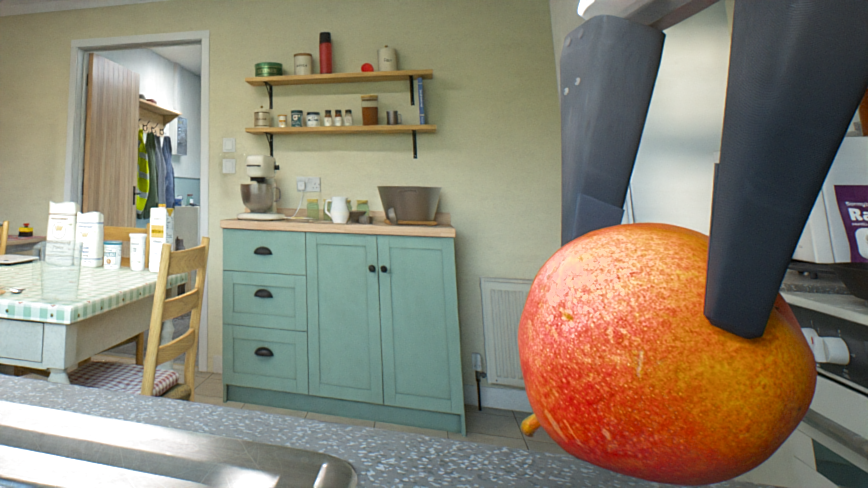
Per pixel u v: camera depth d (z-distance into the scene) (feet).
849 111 0.537
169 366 7.751
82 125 15.628
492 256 11.732
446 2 12.826
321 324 10.893
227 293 11.533
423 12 12.951
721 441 0.558
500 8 12.445
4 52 16.507
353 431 1.267
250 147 13.732
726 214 0.562
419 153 12.498
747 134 0.561
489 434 10.000
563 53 0.979
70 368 13.238
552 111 11.807
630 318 0.592
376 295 10.643
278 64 13.309
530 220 11.619
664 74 6.498
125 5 15.472
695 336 0.564
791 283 3.765
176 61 23.734
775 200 0.546
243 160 13.735
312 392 10.726
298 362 10.891
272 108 13.700
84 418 1.270
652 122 6.461
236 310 11.447
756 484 1.062
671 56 6.504
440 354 10.175
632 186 6.426
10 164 15.829
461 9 12.700
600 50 0.887
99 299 5.935
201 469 1.080
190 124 25.386
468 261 11.857
